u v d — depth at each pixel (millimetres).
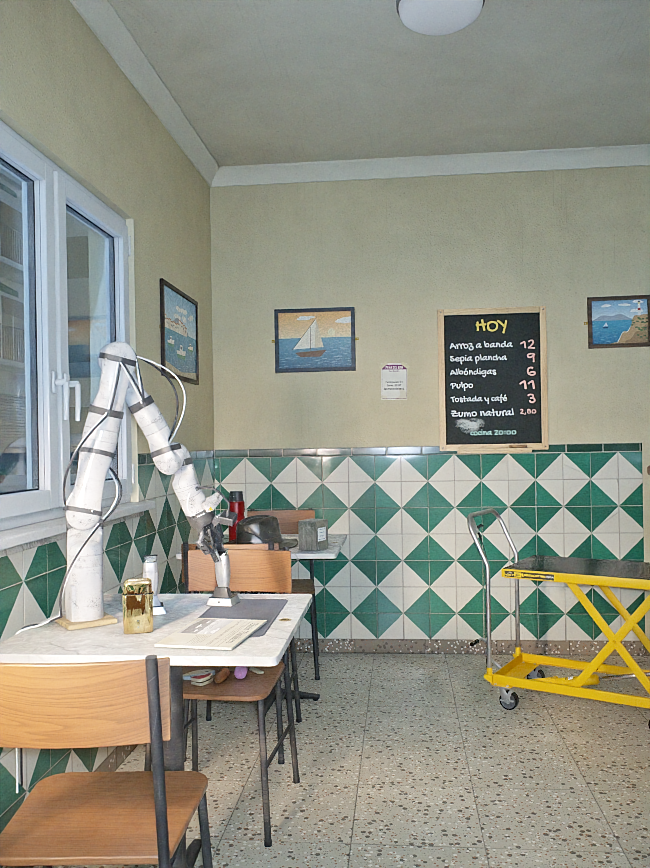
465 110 3687
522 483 4291
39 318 2397
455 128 3899
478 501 4315
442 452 4334
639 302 4221
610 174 4245
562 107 3672
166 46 3046
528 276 4288
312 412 4404
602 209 4250
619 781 2694
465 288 4321
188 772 1781
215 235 4458
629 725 3214
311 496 4405
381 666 4115
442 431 4309
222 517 2180
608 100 3605
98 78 2809
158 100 3416
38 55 2338
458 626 4326
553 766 2826
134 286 3165
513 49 3116
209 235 4431
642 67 3288
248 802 2585
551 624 4277
